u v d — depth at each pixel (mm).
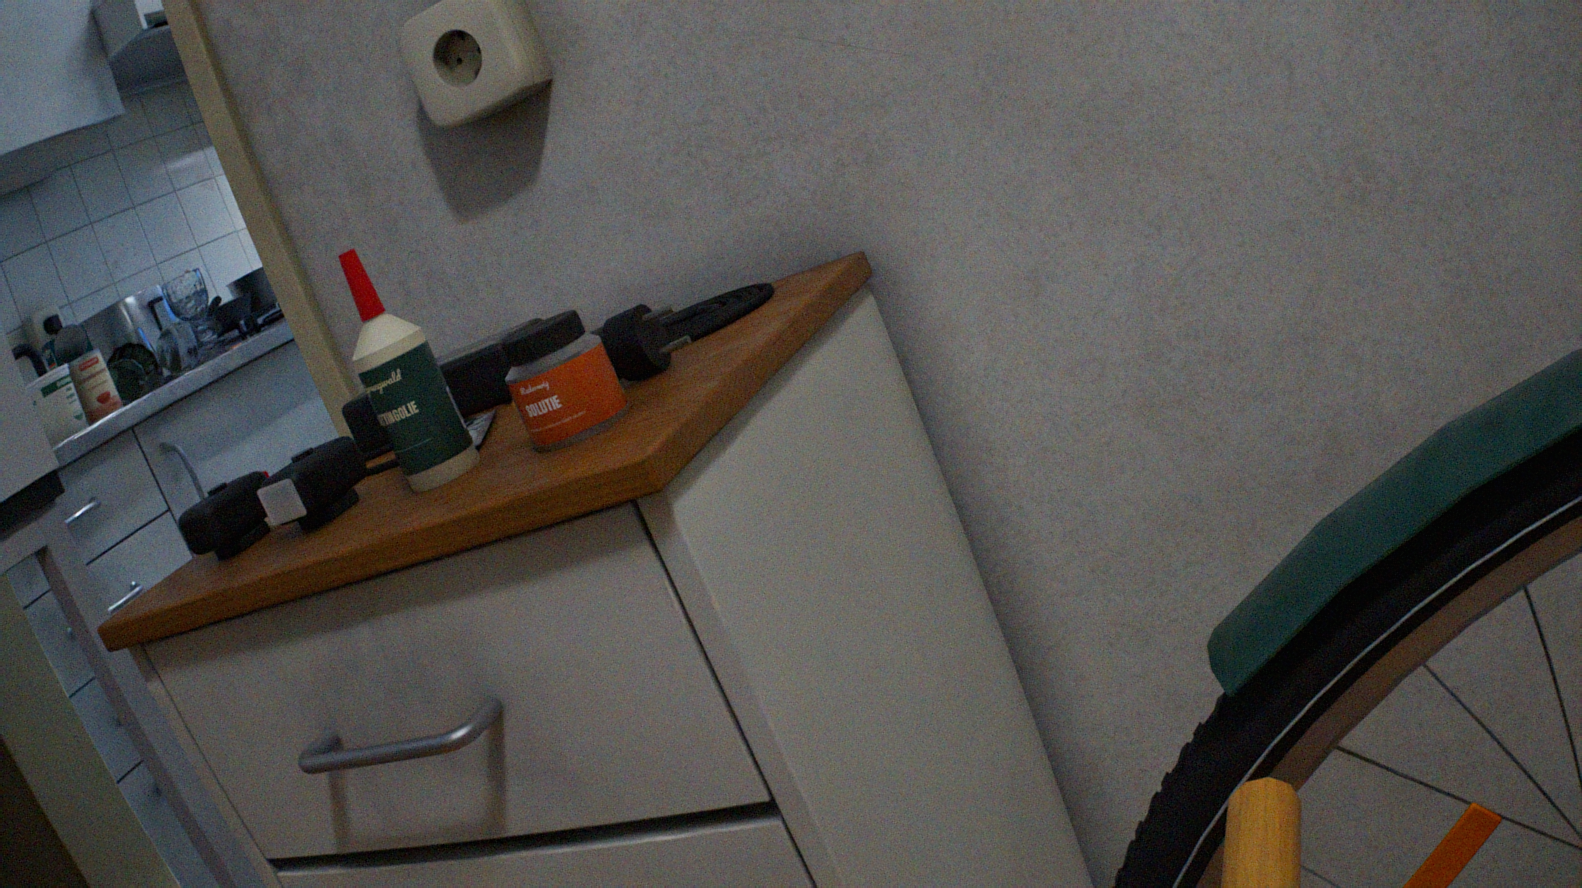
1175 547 859
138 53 2465
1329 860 907
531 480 573
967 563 873
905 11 784
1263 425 808
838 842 605
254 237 992
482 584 601
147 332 2302
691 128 858
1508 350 733
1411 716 844
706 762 598
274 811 724
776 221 864
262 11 927
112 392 1930
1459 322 739
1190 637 879
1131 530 864
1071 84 769
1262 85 730
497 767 644
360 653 646
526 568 589
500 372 827
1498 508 446
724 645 570
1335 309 765
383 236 966
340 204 968
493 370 828
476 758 647
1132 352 820
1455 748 841
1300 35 711
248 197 980
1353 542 469
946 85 794
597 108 873
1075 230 803
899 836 668
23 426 1080
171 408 2053
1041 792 897
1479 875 869
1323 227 749
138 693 1150
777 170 850
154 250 2772
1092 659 909
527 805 648
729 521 593
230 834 1202
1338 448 797
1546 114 668
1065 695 927
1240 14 719
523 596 596
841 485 717
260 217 983
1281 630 486
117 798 1589
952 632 814
